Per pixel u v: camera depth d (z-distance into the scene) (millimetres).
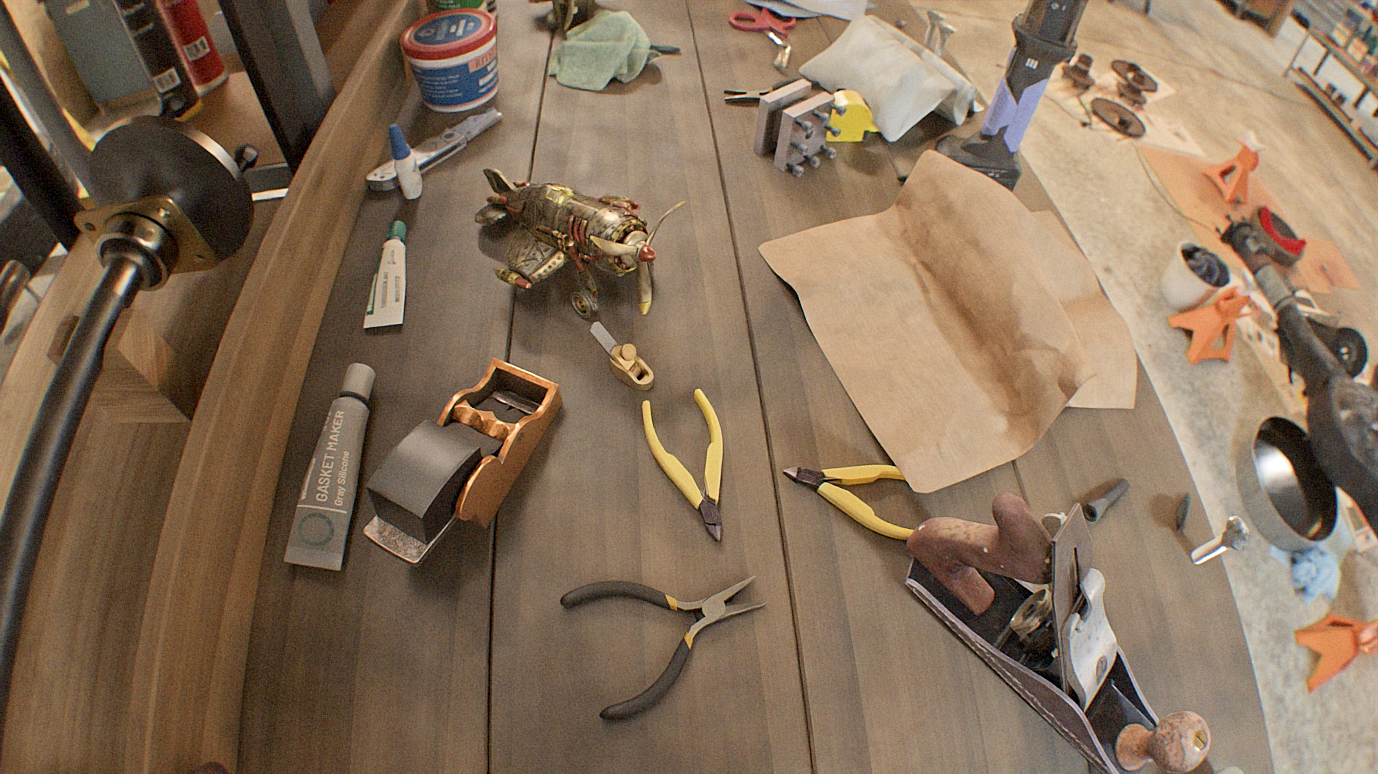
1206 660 334
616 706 325
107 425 415
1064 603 275
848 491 414
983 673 343
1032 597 333
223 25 739
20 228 1111
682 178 589
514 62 716
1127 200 2032
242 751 295
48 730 269
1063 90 2480
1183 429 1459
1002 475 422
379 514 341
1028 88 505
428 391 448
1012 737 318
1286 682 1026
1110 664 303
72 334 332
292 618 347
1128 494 412
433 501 325
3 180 1229
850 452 431
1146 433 443
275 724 308
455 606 362
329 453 391
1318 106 3167
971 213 467
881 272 512
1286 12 3732
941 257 497
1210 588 365
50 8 1724
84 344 331
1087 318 485
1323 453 1041
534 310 493
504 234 541
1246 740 294
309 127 565
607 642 354
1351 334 1444
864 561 386
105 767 267
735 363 470
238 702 307
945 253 491
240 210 459
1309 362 1166
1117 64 2732
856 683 342
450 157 604
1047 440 438
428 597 364
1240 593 1179
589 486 411
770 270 525
